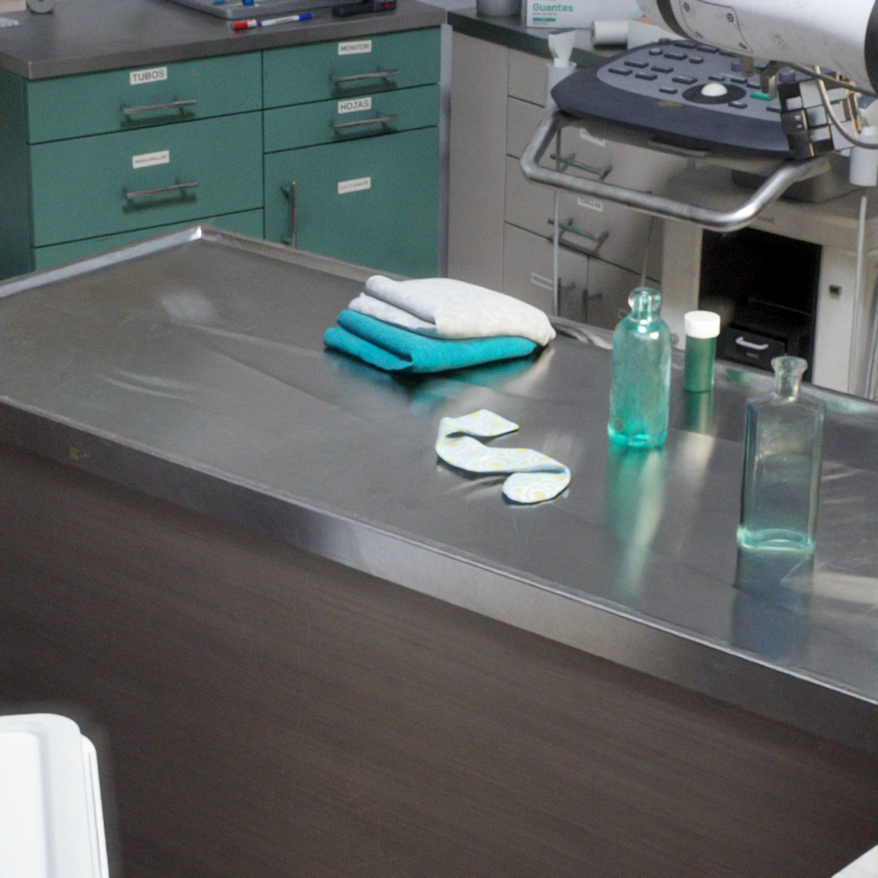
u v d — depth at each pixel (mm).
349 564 2358
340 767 2453
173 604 2549
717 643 2101
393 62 4650
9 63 4232
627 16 4698
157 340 2861
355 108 4629
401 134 4714
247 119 4490
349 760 2442
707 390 2740
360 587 2362
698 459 2541
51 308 2964
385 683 2377
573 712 2228
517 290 4878
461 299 2823
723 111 3647
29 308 2963
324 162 4625
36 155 4249
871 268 3819
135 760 2665
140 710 2634
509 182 4825
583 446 2570
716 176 4024
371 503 2417
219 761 2573
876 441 2601
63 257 4345
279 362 2797
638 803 2209
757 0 1816
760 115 3617
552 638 2215
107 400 2674
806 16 1775
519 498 2422
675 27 1922
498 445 2568
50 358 2798
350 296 3035
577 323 2907
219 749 2567
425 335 2786
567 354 2845
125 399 2678
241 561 2462
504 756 2301
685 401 2705
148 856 2698
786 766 2087
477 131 4878
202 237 3258
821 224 3831
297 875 2543
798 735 2070
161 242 3210
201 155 4454
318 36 4512
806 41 1786
